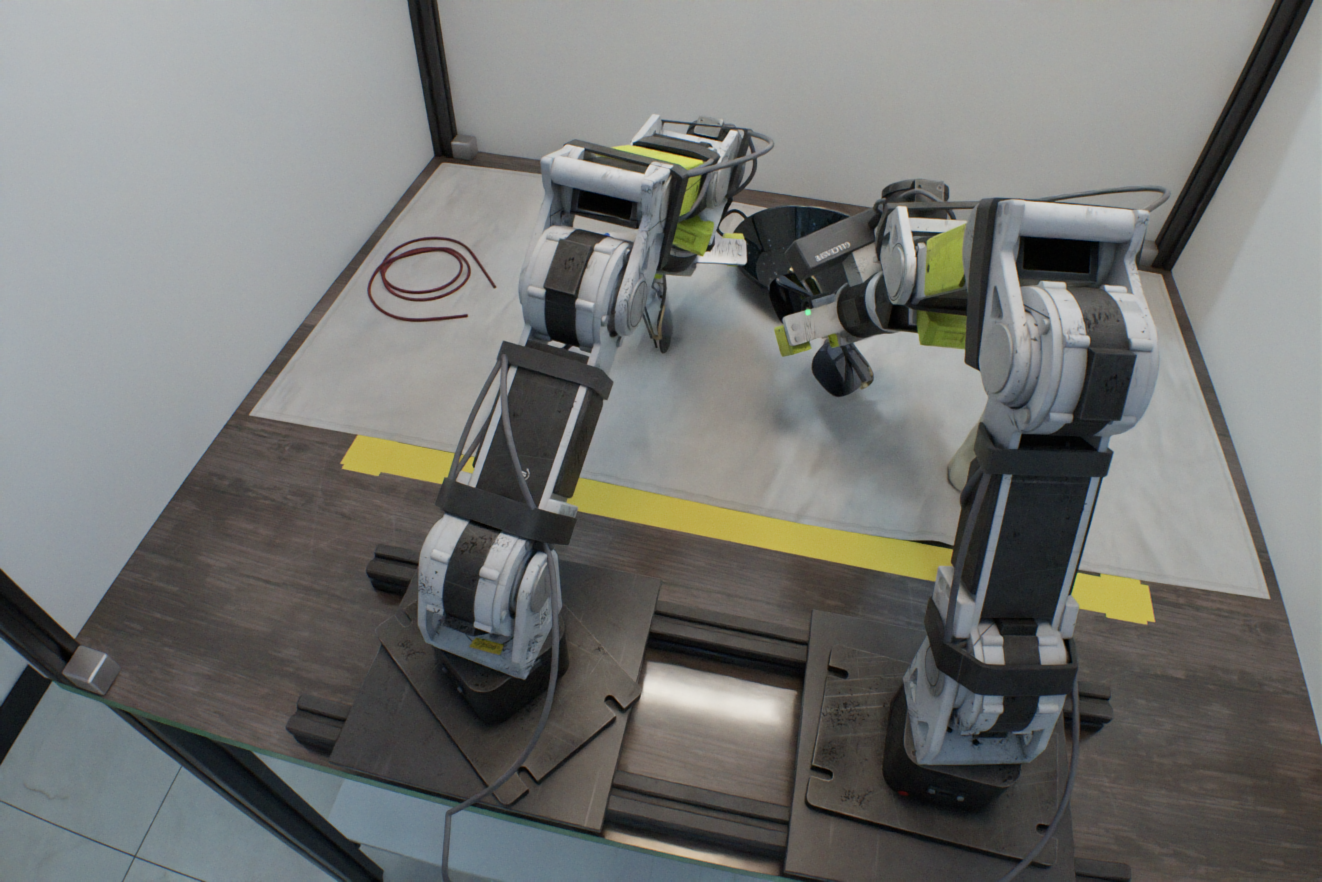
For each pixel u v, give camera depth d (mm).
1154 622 693
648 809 547
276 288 850
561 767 558
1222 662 667
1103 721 606
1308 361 731
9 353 531
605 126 1110
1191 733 623
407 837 1148
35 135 515
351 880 1170
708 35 987
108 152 586
